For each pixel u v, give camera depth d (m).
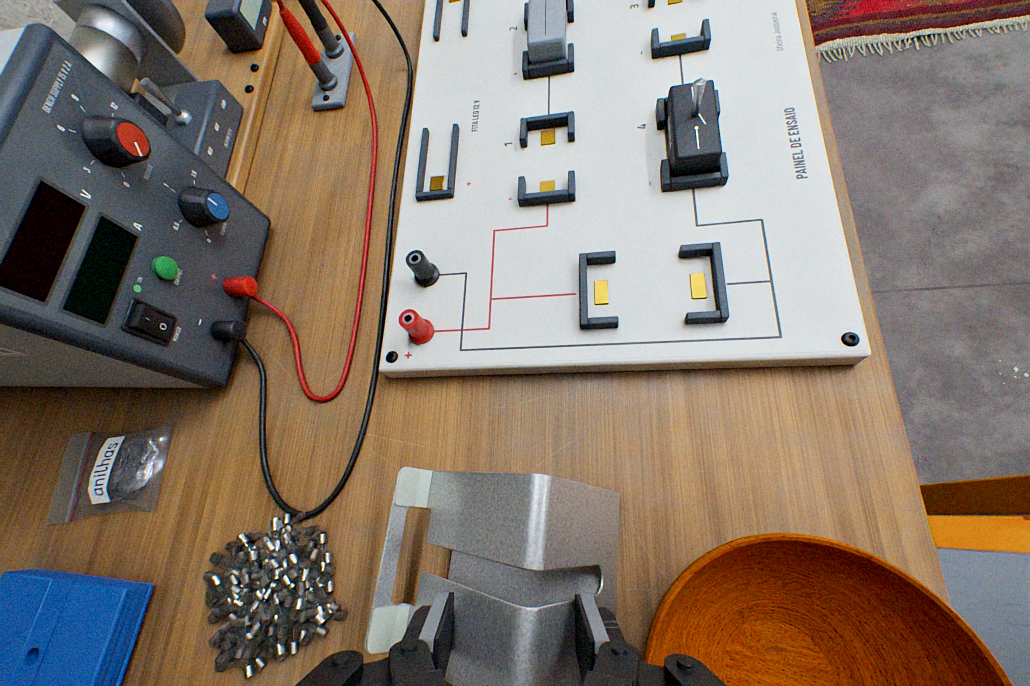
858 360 0.235
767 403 0.244
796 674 0.200
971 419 1.008
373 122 0.357
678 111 0.270
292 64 0.410
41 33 0.211
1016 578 0.658
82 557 0.292
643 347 0.250
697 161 0.262
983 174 1.174
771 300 0.245
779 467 0.233
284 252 0.342
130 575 0.282
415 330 0.263
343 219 0.342
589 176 0.293
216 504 0.286
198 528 0.283
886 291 1.126
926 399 1.036
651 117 0.298
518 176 0.304
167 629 0.267
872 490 0.223
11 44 0.211
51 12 0.448
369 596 0.251
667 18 0.322
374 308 0.311
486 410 0.273
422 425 0.277
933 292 1.106
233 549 0.264
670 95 0.276
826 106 0.295
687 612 0.200
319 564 0.257
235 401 0.308
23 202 0.203
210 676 0.254
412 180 0.320
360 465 0.277
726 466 0.238
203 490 0.291
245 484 0.287
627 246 0.272
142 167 0.252
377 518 0.264
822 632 0.201
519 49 0.341
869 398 0.236
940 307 1.092
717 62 0.302
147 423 0.316
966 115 1.233
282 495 0.280
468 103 0.333
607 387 0.263
